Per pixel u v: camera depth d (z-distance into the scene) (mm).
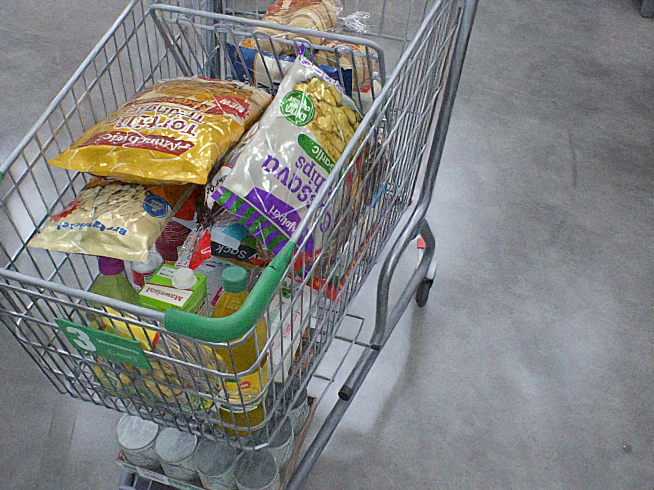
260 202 913
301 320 1007
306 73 992
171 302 959
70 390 1118
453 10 1328
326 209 919
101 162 999
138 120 1038
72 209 1001
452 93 1427
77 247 968
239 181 903
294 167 943
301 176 949
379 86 1377
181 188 1058
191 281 982
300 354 1066
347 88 1277
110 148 993
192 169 971
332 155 986
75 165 1004
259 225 935
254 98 1168
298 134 951
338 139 996
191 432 1054
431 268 1780
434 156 1486
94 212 990
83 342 890
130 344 844
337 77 1251
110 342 860
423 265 1749
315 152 964
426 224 1573
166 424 1062
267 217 926
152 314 771
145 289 976
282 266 806
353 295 1305
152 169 982
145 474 1322
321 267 1015
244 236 1173
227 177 903
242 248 1266
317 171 968
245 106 1127
